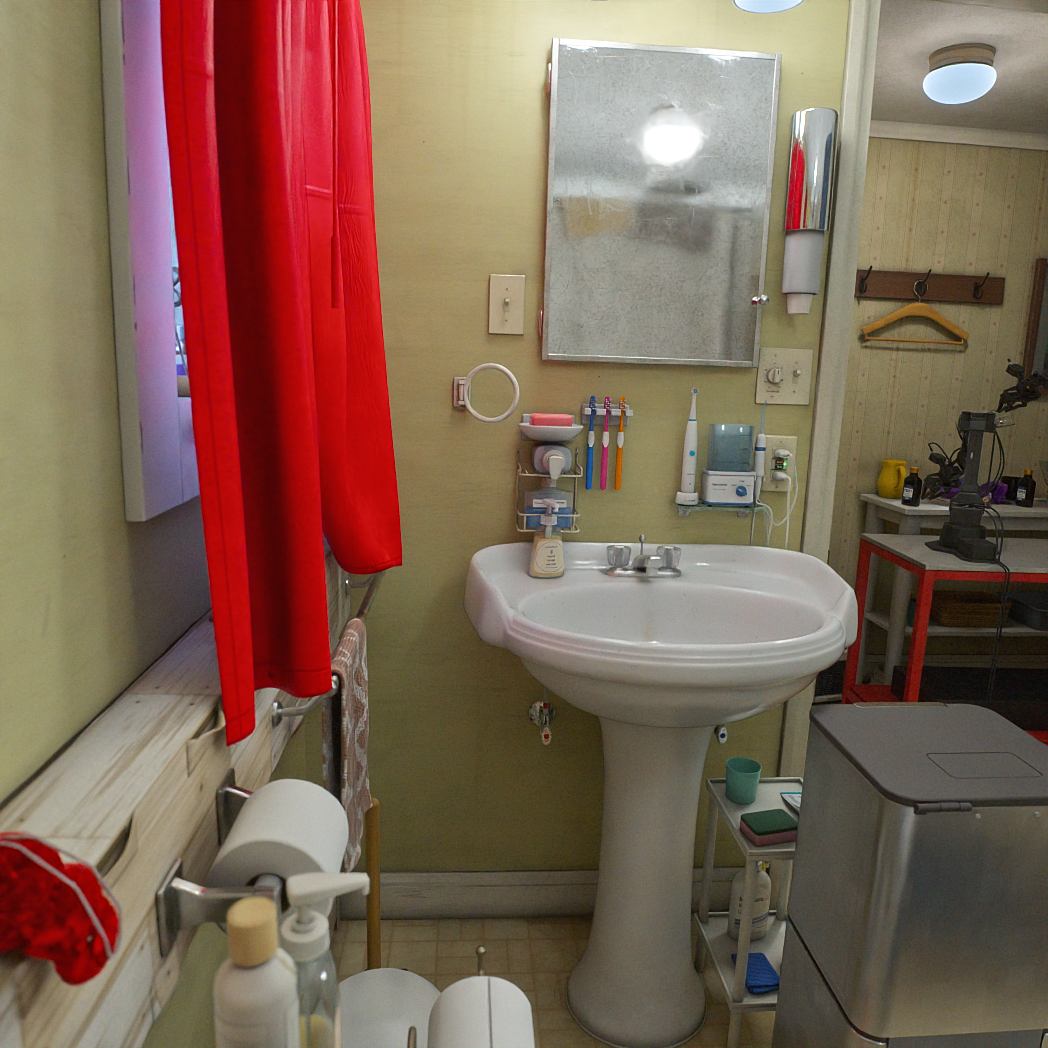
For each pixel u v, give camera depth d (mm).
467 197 1527
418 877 1789
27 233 597
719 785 1593
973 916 1003
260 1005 443
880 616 3136
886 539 2715
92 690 720
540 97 1501
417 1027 1148
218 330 731
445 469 1624
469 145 1509
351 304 1332
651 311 1567
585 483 1650
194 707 753
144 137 760
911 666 2418
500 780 1765
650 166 1515
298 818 705
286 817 701
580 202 1519
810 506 1676
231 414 750
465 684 1716
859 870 1048
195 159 701
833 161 1484
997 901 1001
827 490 1677
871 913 1018
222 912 642
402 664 1697
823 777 1163
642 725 1298
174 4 678
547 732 1629
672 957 1478
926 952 1008
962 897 996
